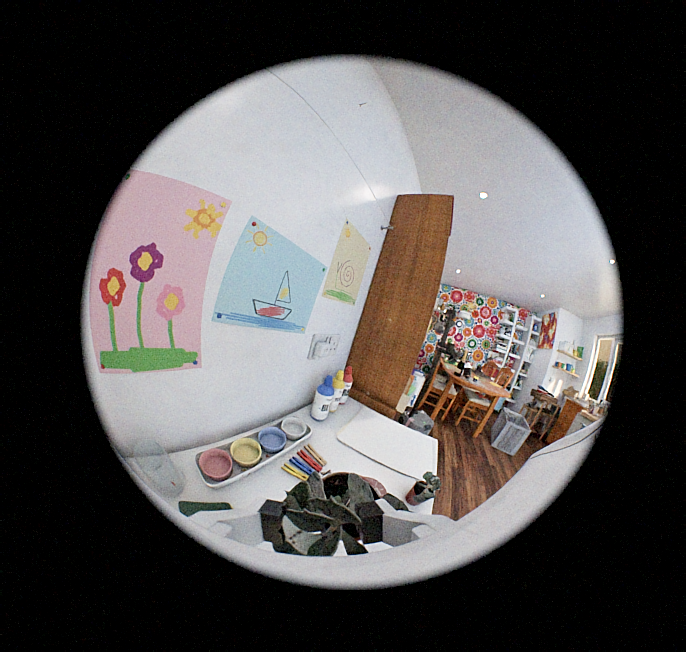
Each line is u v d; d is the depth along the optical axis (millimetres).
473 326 2646
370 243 538
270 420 356
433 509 410
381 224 564
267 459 214
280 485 167
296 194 233
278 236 244
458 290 2857
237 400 256
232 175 123
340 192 323
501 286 1866
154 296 97
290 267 294
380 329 596
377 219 524
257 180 160
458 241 1448
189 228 113
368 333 621
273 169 169
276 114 88
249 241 202
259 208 191
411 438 397
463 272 2133
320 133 182
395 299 575
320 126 168
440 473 736
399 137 425
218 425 214
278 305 298
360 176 354
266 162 151
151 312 96
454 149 438
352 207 384
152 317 98
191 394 164
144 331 88
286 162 178
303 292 347
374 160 369
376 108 219
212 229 143
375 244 573
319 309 417
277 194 203
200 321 171
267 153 141
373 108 212
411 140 505
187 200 89
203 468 109
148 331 94
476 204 809
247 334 254
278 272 274
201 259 147
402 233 575
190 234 118
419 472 254
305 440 313
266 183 175
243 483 136
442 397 1512
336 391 455
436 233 501
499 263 1380
